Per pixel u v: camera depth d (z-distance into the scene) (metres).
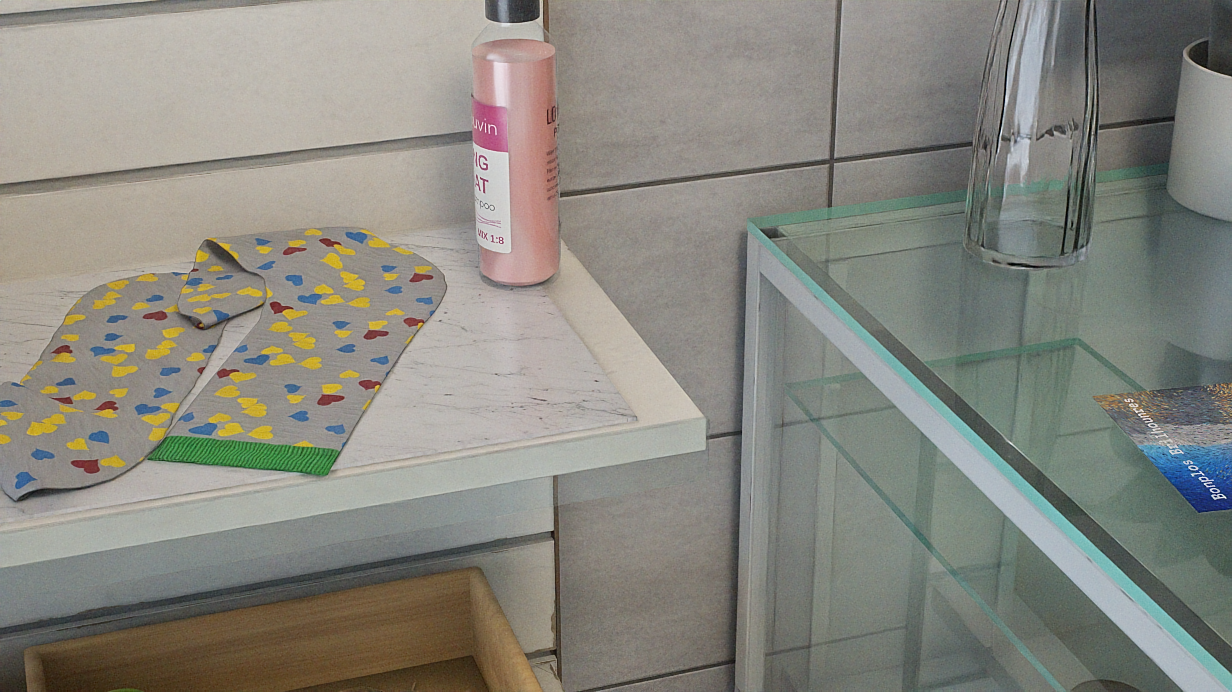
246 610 1.241
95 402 0.975
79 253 1.138
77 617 1.246
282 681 1.269
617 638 1.415
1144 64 1.353
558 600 1.355
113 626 1.251
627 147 1.250
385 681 1.280
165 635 1.225
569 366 1.016
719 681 1.464
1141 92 1.362
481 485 0.941
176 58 1.108
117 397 0.980
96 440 0.928
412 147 1.184
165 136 1.125
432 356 1.027
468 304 1.088
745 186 1.290
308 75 1.138
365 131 1.164
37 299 1.096
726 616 1.440
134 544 0.894
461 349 1.035
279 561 1.270
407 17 1.142
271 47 1.123
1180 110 1.280
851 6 1.259
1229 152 1.246
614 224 1.270
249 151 1.146
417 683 1.277
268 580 1.274
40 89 1.091
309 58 1.134
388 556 1.296
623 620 1.410
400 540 1.294
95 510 0.888
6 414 0.937
